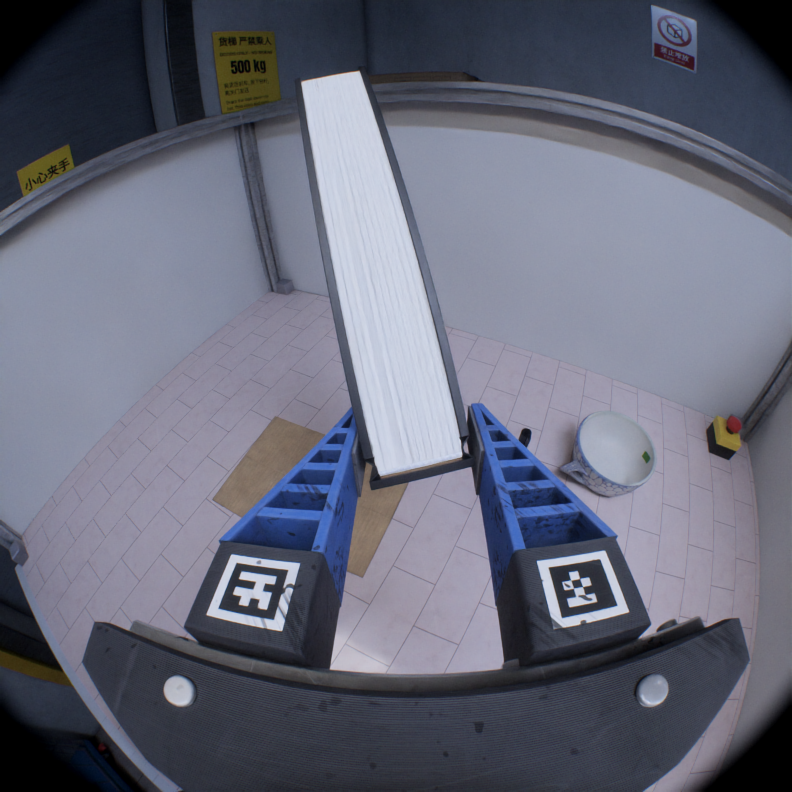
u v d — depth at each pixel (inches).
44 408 19.50
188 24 17.48
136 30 15.60
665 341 23.38
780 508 13.91
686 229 17.17
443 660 14.67
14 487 16.93
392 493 22.01
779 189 9.70
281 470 23.45
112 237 21.33
